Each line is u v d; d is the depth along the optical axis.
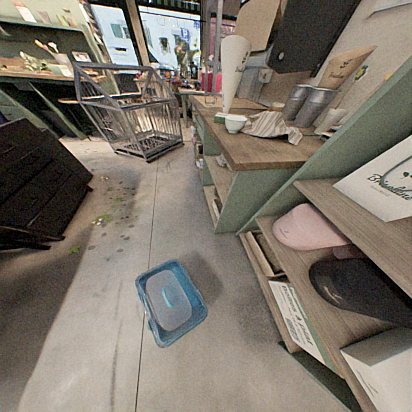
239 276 0.903
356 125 0.265
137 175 1.616
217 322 0.732
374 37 0.480
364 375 0.334
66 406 0.528
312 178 0.431
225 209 0.677
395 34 0.436
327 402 0.576
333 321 0.434
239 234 1.025
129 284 0.828
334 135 0.293
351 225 0.306
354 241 0.292
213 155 1.042
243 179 0.457
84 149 1.973
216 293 0.826
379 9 0.457
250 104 1.021
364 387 0.340
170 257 0.960
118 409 0.531
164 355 0.637
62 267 0.868
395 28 0.434
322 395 0.588
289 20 0.519
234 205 0.648
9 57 1.592
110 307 0.746
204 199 1.404
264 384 0.598
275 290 0.726
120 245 0.997
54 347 0.631
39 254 0.914
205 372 0.610
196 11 3.283
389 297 0.359
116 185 1.464
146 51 3.715
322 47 0.603
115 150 1.857
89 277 0.840
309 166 0.368
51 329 0.671
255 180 0.475
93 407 0.530
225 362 0.635
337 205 0.351
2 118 0.701
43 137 0.816
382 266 0.253
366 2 0.486
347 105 0.585
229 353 0.656
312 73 0.689
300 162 0.408
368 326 0.431
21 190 0.769
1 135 0.624
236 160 0.375
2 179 0.697
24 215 0.765
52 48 1.581
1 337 0.641
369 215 0.333
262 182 0.494
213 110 0.793
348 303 0.393
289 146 0.476
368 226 0.307
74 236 1.022
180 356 0.638
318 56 0.629
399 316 0.331
